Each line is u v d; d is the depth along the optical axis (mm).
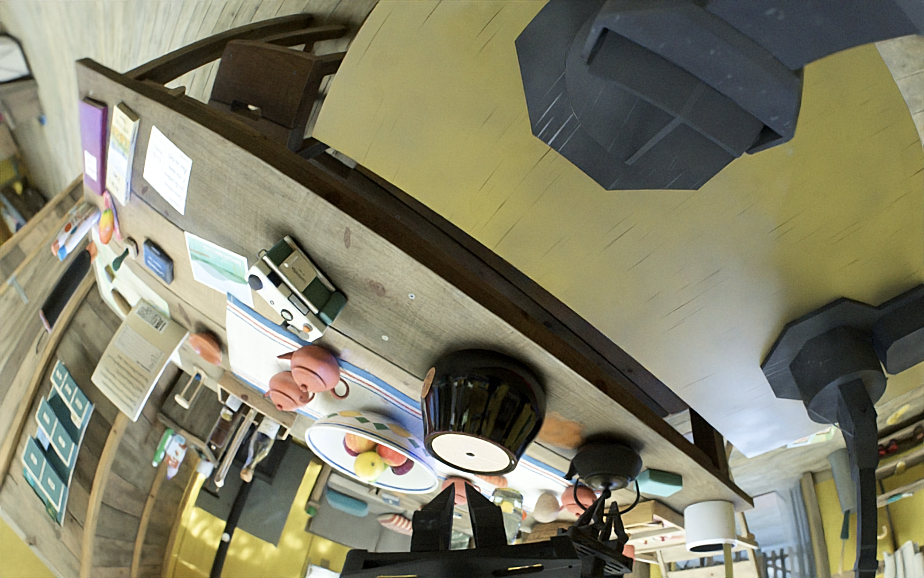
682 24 67
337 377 478
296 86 344
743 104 98
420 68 195
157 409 1151
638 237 319
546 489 830
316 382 450
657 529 1095
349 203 297
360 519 3012
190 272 341
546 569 190
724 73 84
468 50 184
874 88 121
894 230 231
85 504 400
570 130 234
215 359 500
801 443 1088
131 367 341
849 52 105
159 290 367
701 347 430
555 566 191
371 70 190
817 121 181
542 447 650
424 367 487
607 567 516
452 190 295
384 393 556
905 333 281
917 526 1395
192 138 168
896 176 183
